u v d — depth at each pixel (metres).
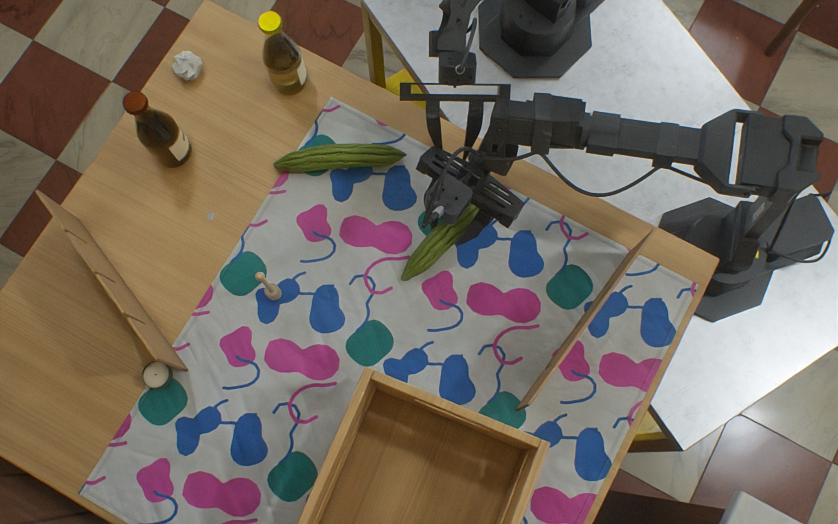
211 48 1.205
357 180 1.153
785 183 0.882
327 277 1.118
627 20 1.422
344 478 1.043
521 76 1.389
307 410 1.075
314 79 1.192
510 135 0.944
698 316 1.294
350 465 1.047
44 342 1.099
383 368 1.088
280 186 1.151
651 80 1.394
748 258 1.143
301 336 1.099
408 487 1.040
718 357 1.278
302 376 1.085
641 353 1.091
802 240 1.268
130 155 1.164
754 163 0.898
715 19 2.060
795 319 1.292
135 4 2.078
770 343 1.283
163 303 1.111
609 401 1.076
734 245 1.154
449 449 1.051
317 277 1.118
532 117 0.931
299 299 1.111
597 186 1.348
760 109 1.999
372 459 1.049
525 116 0.932
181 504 1.046
